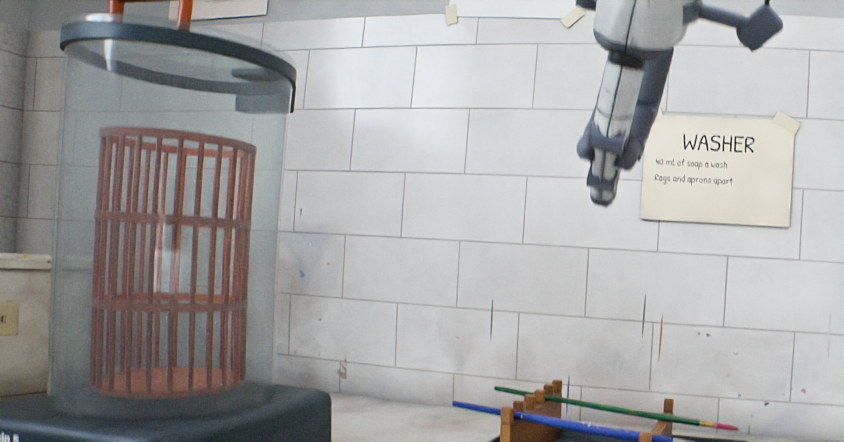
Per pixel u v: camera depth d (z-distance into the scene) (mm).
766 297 931
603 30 361
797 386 928
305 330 997
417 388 979
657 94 436
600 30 364
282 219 1000
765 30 386
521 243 963
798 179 926
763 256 931
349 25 988
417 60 977
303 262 997
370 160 985
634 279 948
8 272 755
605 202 442
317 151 994
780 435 930
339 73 990
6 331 762
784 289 929
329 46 991
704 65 937
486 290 968
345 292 990
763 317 932
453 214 972
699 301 940
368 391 987
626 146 405
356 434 776
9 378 771
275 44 1001
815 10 922
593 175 417
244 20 1007
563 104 956
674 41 376
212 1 1009
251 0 1002
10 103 1031
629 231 948
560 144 957
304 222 996
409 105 978
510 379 966
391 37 981
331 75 991
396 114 980
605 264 951
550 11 955
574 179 955
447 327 974
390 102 981
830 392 924
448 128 972
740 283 934
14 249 1052
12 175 1042
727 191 932
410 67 978
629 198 948
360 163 986
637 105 437
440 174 974
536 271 961
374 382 986
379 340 985
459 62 971
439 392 976
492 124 966
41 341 793
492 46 966
